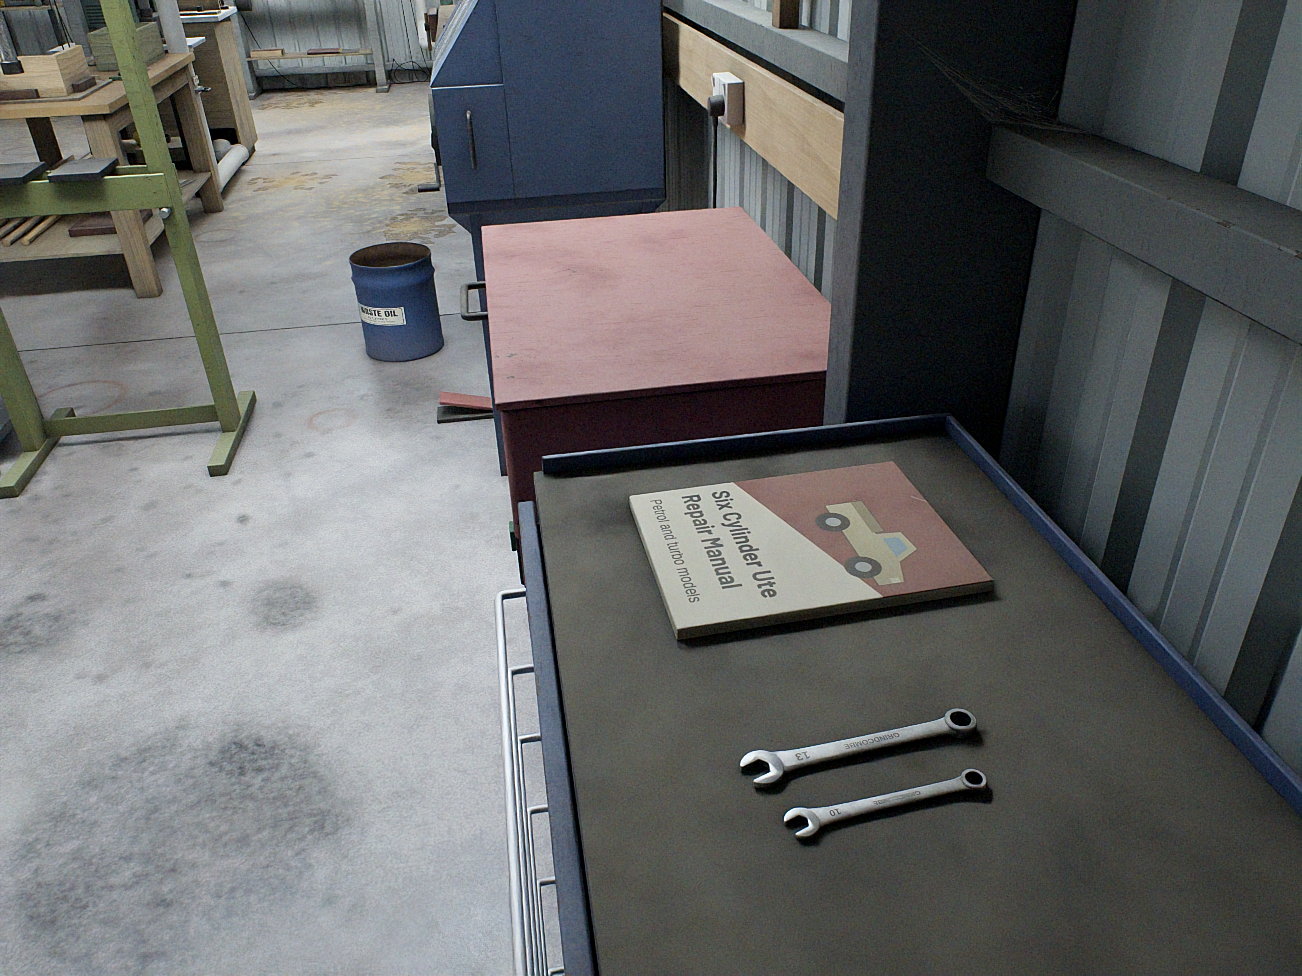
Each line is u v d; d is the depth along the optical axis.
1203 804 0.648
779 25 1.688
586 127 2.451
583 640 0.807
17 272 4.684
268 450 3.102
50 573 2.564
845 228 1.069
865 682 0.755
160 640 2.318
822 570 0.858
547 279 1.609
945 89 0.970
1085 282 0.988
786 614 0.812
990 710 0.726
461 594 2.435
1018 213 1.048
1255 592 0.804
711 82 2.113
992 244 1.061
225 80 6.165
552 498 0.997
